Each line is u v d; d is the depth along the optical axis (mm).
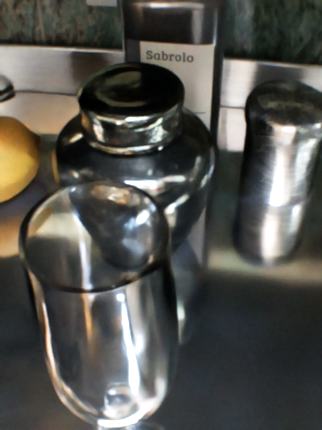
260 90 470
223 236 478
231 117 598
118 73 384
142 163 368
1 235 482
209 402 372
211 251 466
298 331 410
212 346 403
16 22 596
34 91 637
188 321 418
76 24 587
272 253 463
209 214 496
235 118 596
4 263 460
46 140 575
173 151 376
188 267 455
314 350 398
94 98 362
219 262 458
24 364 393
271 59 579
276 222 488
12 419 364
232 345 403
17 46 598
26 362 395
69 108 614
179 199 376
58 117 603
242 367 390
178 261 459
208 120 474
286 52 570
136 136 359
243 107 607
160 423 362
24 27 599
